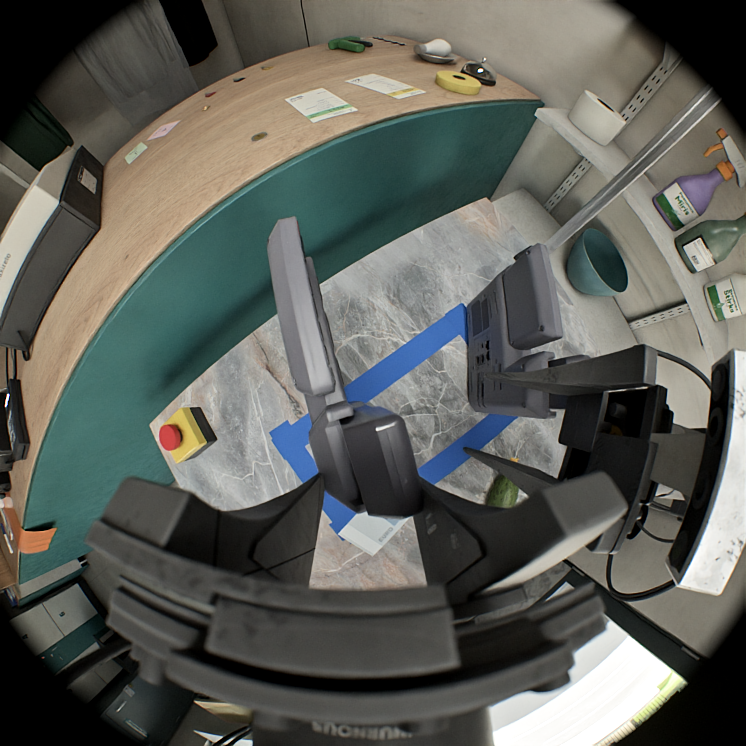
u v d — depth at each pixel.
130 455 0.483
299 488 0.100
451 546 0.067
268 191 0.248
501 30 0.166
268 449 0.359
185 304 0.306
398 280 0.392
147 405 0.408
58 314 0.201
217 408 0.364
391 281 0.391
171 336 0.332
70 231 0.166
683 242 0.171
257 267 0.363
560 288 0.398
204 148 0.233
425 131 0.284
